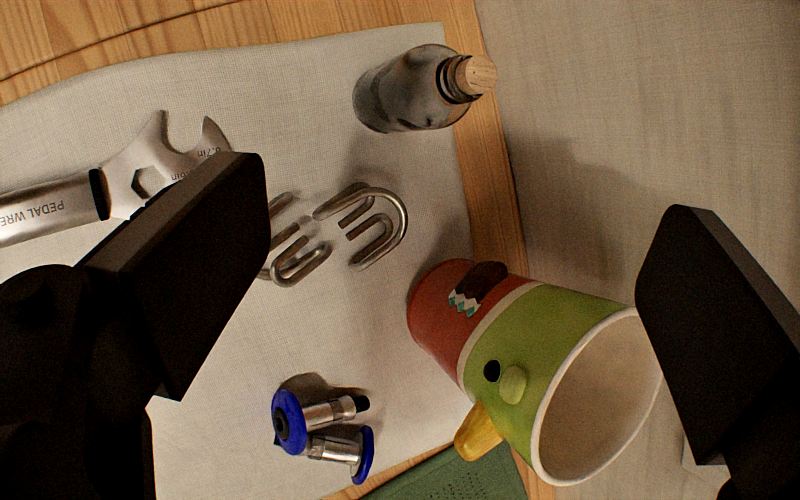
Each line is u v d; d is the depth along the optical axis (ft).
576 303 0.585
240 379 0.812
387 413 0.974
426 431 1.034
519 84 0.849
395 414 0.984
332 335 0.875
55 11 0.544
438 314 0.792
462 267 0.862
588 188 0.792
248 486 0.865
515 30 0.792
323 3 0.728
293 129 0.758
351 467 0.889
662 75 0.558
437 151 0.885
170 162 0.667
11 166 0.566
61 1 0.544
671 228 0.215
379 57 0.791
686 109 0.545
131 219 0.192
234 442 0.833
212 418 0.803
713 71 0.483
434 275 0.880
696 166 0.566
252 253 0.244
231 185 0.207
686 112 0.547
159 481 0.779
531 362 0.547
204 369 0.778
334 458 0.853
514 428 0.555
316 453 0.843
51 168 0.598
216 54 0.672
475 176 0.939
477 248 0.981
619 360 0.690
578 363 0.764
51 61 0.563
